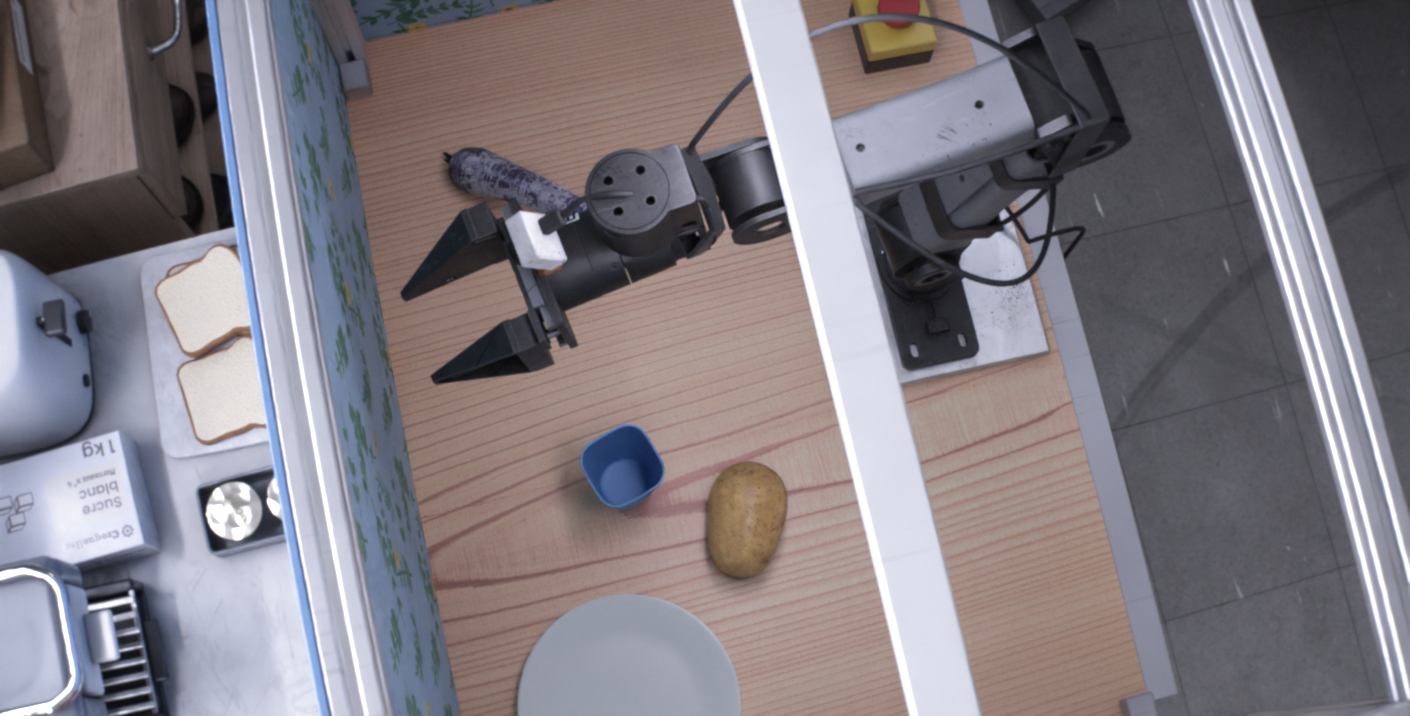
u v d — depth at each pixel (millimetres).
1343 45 2689
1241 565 2480
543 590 1539
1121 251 2593
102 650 1369
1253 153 982
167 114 1915
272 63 978
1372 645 2454
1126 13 2690
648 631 1523
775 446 1575
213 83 2518
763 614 1538
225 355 1616
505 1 1651
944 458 1576
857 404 918
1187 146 2637
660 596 1540
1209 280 2585
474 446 1569
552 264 1154
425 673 1329
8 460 1609
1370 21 2701
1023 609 1544
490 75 1657
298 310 941
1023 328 1592
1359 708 975
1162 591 2469
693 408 1582
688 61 1664
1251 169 993
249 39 987
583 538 1551
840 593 1544
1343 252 2602
